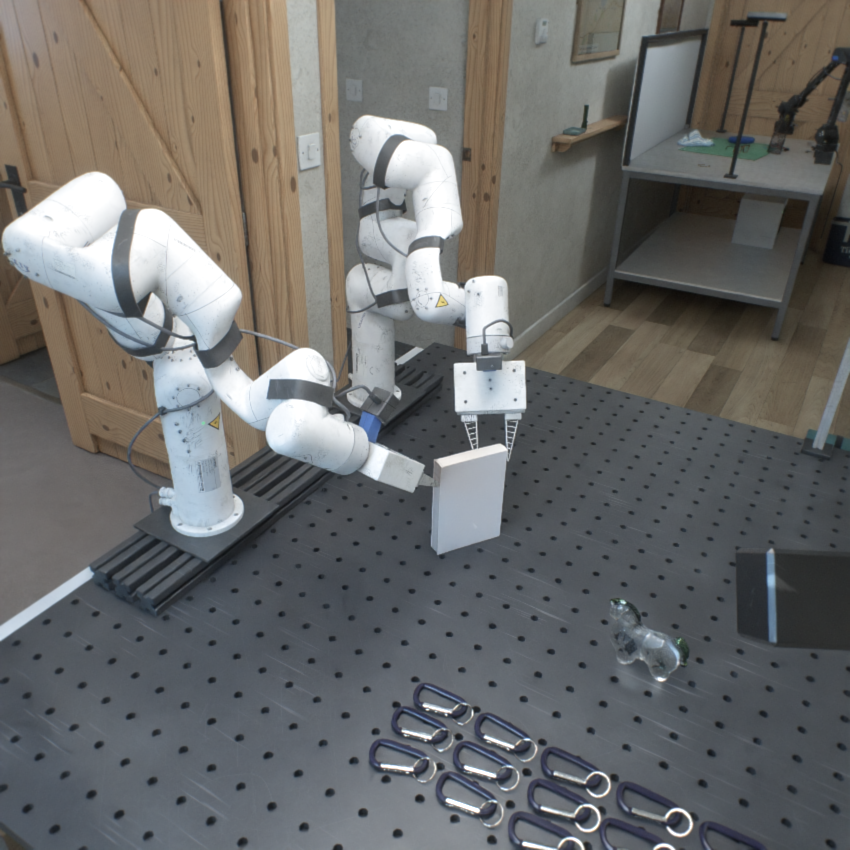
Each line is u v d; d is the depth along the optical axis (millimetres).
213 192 1954
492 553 1313
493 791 921
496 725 1004
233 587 1222
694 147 4443
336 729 993
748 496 1484
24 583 2222
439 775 938
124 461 2802
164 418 1160
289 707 1021
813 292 4635
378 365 1619
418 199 1319
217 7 1734
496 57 2711
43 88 2120
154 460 2688
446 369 1947
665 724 1013
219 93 1809
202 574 1227
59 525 2463
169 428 1169
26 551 2347
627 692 1058
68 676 1057
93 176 963
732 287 3994
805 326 4145
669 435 1683
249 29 1732
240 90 1828
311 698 1035
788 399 3379
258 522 1300
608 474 1539
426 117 3055
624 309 4301
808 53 4966
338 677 1082
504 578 1257
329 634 1138
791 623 209
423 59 2953
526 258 3492
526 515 1411
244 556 1289
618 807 907
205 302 937
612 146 4118
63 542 2389
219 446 1219
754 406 3312
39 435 2946
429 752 966
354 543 1332
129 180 2115
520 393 1253
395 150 1276
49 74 2083
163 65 1875
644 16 3969
